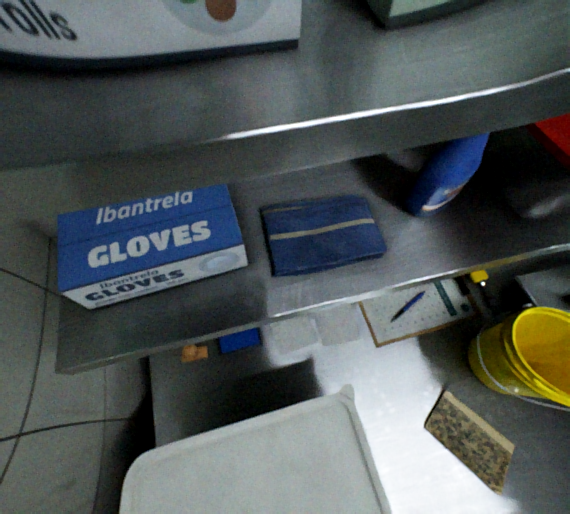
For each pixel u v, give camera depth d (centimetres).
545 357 79.3
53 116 13.8
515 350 66.6
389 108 14.6
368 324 87.4
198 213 38.9
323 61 16.0
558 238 46.7
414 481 72.3
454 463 74.1
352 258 41.9
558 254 99.0
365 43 16.7
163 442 74.2
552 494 73.9
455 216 48.0
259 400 78.7
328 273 43.3
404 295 91.2
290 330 86.4
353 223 44.0
